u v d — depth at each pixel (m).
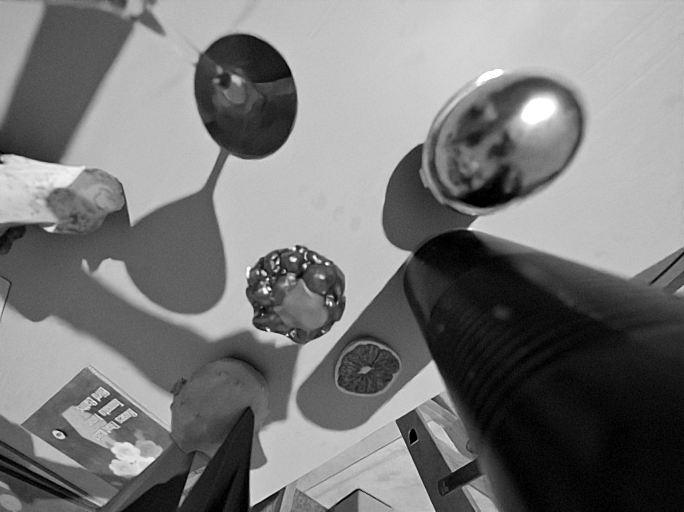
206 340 0.219
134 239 0.190
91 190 0.147
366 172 0.159
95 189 0.150
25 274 0.211
